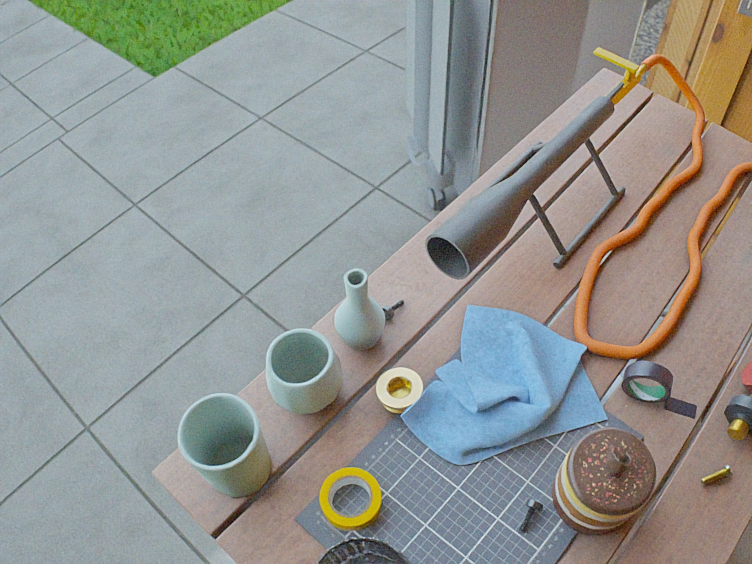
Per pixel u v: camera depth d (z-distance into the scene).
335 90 2.520
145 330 1.857
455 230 0.658
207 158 2.298
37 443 1.638
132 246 2.055
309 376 0.693
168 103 2.508
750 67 1.387
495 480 0.623
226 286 1.949
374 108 2.445
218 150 2.322
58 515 1.517
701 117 0.922
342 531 0.596
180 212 2.139
